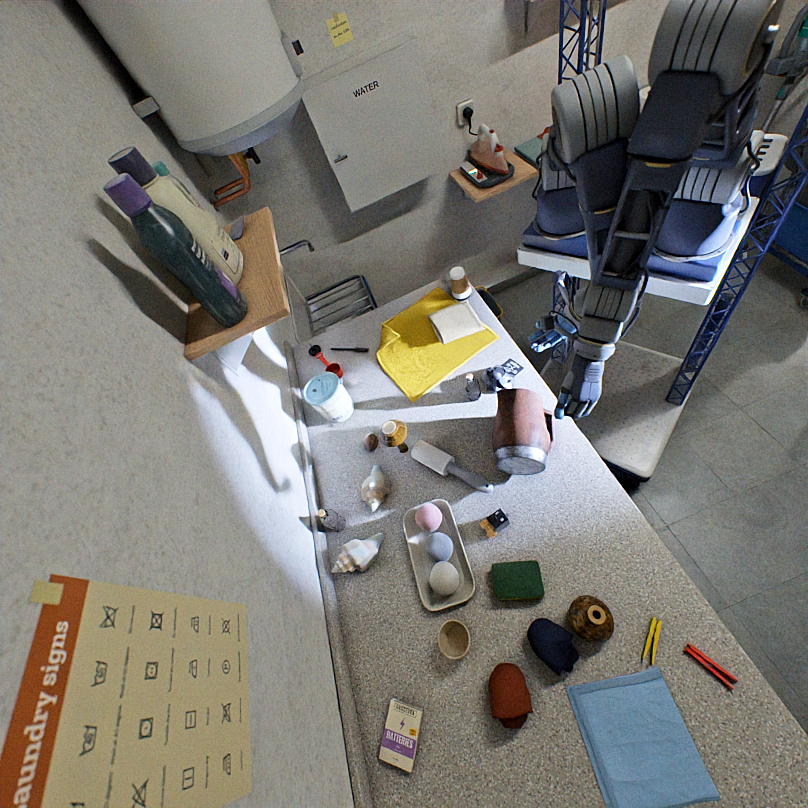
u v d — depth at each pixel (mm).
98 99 847
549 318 657
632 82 461
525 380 1039
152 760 369
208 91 965
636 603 702
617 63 468
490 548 824
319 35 1347
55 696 320
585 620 658
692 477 1593
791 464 1522
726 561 1406
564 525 809
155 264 773
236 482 709
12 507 351
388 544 889
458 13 1426
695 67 408
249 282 806
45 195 564
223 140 1051
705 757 576
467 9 1426
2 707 288
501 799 609
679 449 1669
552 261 961
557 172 818
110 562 416
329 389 1052
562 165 556
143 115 1020
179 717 412
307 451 1076
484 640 734
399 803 639
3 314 423
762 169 841
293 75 1090
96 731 336
